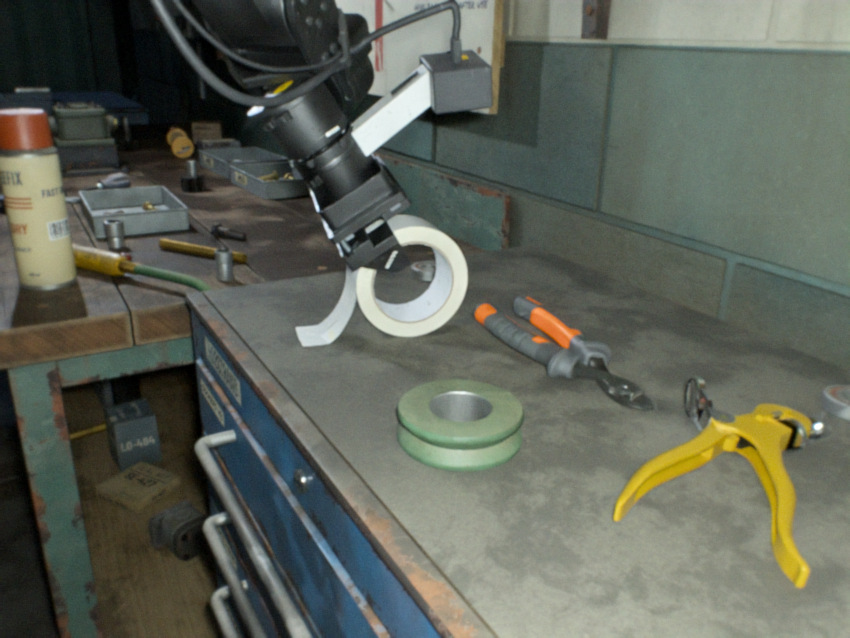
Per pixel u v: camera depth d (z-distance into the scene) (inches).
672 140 31.21
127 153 74.73
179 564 58.21
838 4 24.37
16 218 34.04
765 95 27.15
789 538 15.03
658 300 30.37
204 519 58.73
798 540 15.88
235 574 24.33
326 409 20.95
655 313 28.92
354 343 25.47
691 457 18.28
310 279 31.98
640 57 32.00
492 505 16.83
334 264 40.34
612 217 35.29
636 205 33.59
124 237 44.68
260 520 25.03
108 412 70.43
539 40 37.83
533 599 14.04
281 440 21.74
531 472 18.14
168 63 113.12
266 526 24.41
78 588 37.40
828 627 13.53
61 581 36.82
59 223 34.91
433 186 48.05
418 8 44.35
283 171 63.68
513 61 39.67
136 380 76.69
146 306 33.64
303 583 21.56
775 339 28.40
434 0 42.69
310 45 20.33
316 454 19.01
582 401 21.76
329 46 21.34
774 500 16.92
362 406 21.17
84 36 157.94
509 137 41.05
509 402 19.53
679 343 26.10
